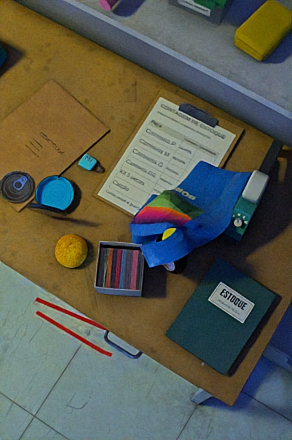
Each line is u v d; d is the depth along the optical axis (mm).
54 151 1467
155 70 1546
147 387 2077
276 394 2068
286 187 1440
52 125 1491
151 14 1029
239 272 1353
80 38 1583
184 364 1302
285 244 1393
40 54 1566
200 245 1315
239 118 1514
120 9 1032
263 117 1447
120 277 1315
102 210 1421
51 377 2088
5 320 2155
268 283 1362
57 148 1469
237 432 2026
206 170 1429
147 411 2050
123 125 1495
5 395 2066
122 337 1322
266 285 1361
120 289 1299
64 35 1586
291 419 2039
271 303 1347
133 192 1430
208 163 1439
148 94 1525
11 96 1524
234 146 1476
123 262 1325
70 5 1504
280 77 987
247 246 1391
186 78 1495
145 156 1459
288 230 1404
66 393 2070
